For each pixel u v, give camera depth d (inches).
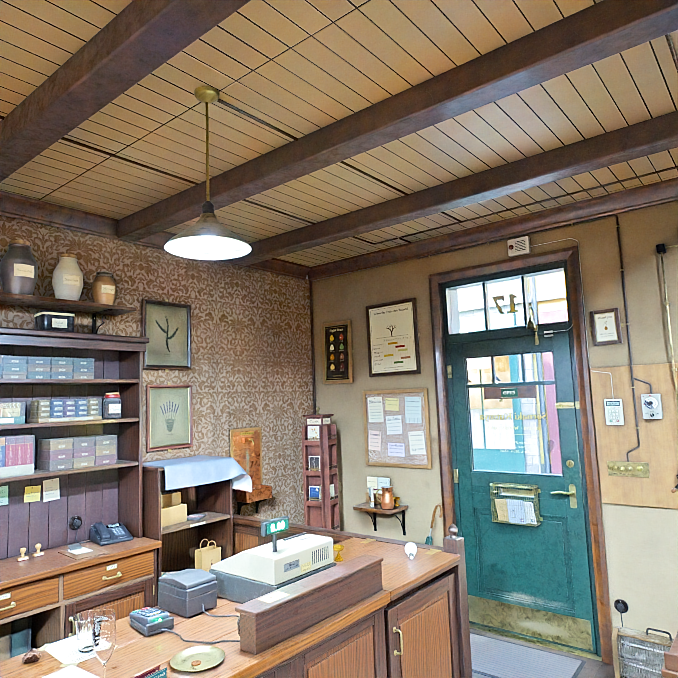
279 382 187.64
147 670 63.68
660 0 64.89
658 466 129.40
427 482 168.98
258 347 181.62
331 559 89.36
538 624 146.70
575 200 141.72
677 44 78.63
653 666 121.48
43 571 107.00
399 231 162.58
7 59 76.51
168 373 154.05
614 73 85.25
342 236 148.92
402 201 133.65
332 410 195.00
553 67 74.83
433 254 172.26
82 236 138.67
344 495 189.15
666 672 59.20
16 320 124.50
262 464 177.76
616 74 85.54
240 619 68.29
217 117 93.95
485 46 77.46
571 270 145.00
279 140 103.06
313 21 71.04
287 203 136.22
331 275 198.41
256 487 173.42
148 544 124.76
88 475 132.67
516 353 155.44
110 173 114.82
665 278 131.60
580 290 143.01
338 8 68.86
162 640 71.53
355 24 71.89
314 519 176.82
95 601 115.11
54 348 129.49
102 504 134.65
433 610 98.44
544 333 150.66
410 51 77.95
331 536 125.64
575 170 110.12
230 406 169.95
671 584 126.87
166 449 151.09
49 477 125.92
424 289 174.05
